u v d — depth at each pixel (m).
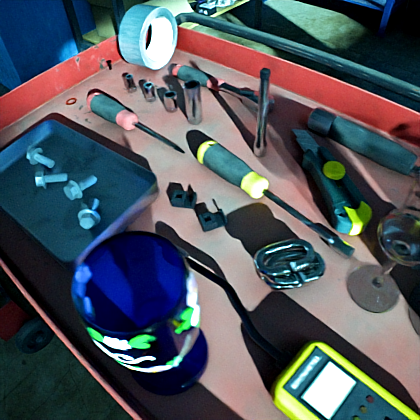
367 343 0.313
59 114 0.562
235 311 0.341
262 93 0.400
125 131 0.522
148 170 0.427
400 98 1.899
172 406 0.287
